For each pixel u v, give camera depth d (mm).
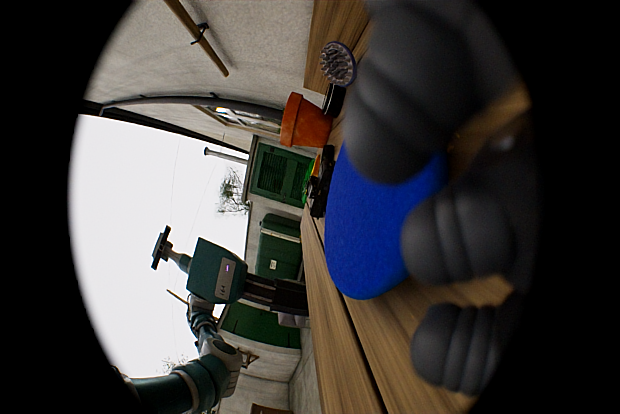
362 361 68
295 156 2408
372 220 74
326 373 100
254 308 3145
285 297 589
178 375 63
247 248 3540
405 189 52
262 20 245
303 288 629
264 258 2851
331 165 226
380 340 63
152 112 1357
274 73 514
